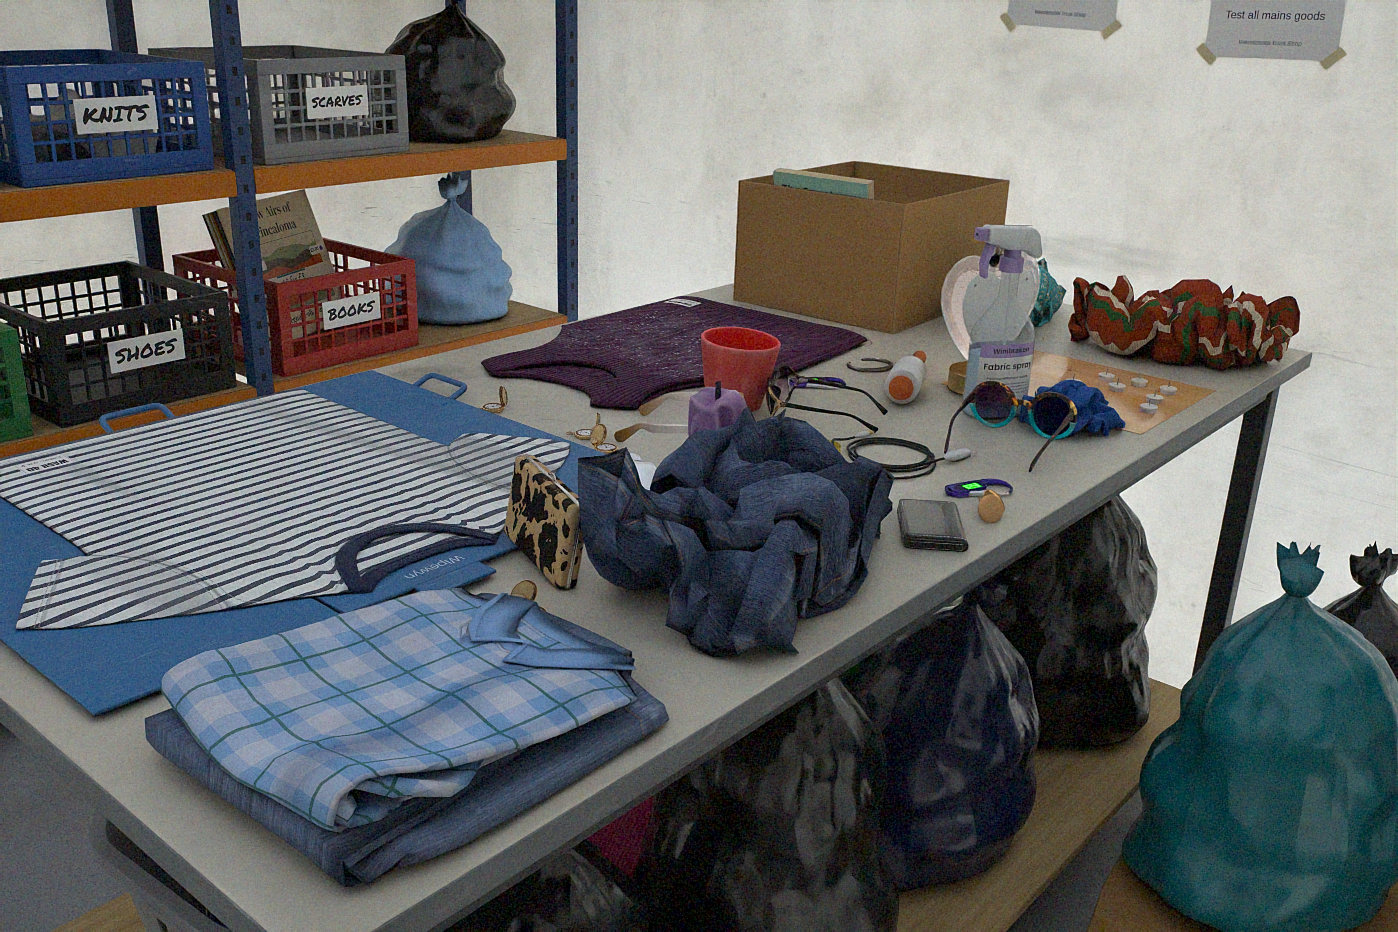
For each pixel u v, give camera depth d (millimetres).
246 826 880
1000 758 1768
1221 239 2208
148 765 942
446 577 1225
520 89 3266
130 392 2429
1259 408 2150
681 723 1018
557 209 3158
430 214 3077
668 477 1317
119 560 1227
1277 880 1594
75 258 2724
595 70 3077
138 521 1313
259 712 916
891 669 1805
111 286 2799
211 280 2757
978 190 2278
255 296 2552
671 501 1168
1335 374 2141
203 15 2798
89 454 1483
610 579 1186
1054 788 2069
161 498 1370
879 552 1334
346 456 1504
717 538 1144
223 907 820
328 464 1478
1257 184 2147
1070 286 2414
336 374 2746
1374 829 1595
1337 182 2065
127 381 2578
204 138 2413
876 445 1640
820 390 1851
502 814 884
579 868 1249
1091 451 1644
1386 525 2149
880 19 2535
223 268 2721
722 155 2886
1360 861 1598
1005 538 1378
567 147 3085
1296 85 2068
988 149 2453
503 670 994
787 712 1477
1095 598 2085
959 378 1843
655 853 1523
